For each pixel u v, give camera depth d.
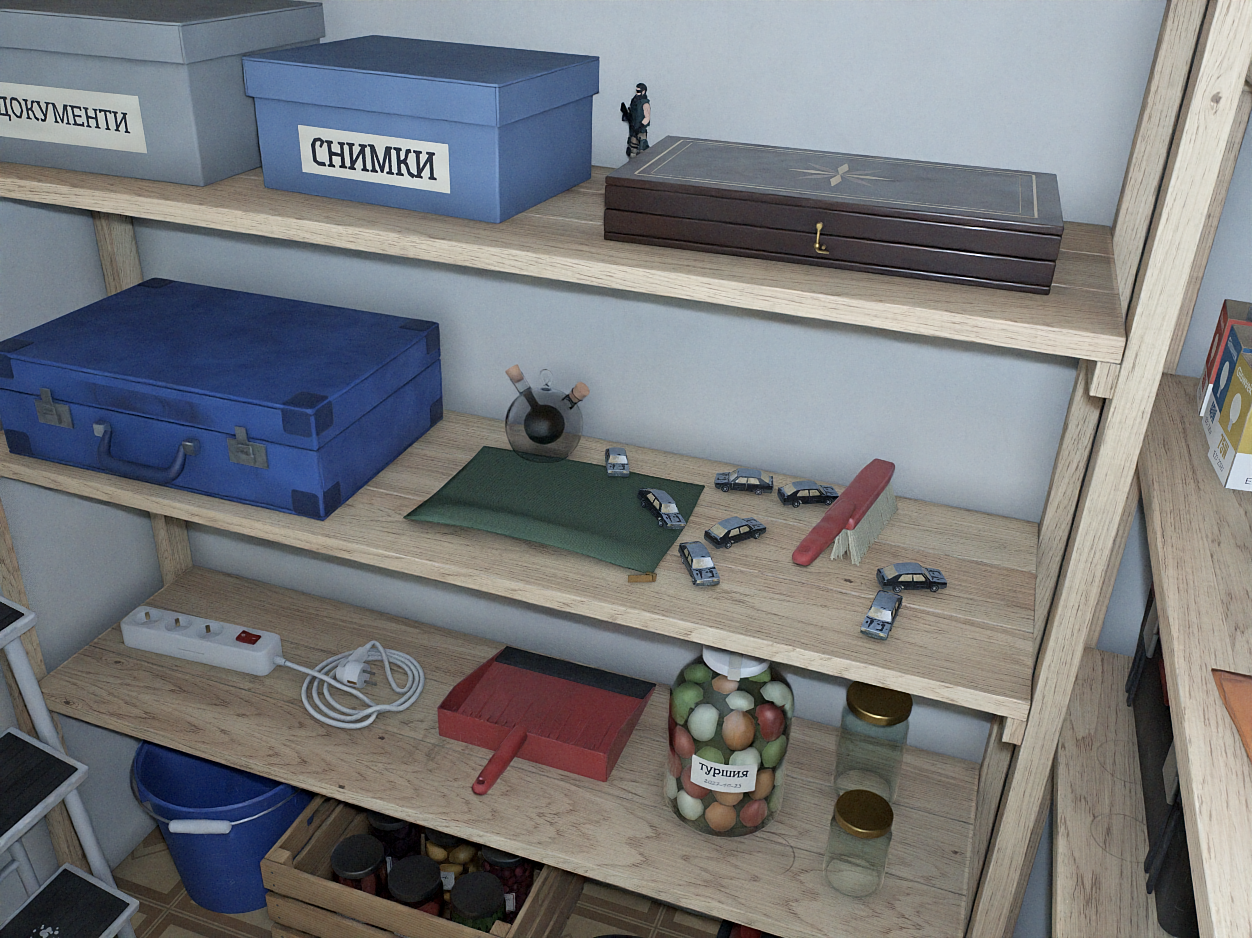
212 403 1.231
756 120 1.228
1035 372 1.246
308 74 1.074
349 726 1.504
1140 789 1.122
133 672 1.596
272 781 1.931
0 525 1.458
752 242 0.992
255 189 1.151
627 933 1.777
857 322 0.917
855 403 1.334
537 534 1.217
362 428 1.302
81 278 1.550
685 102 1.246
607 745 1.493
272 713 1.530
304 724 1.512
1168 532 0.868
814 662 1.079
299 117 1.104
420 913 1.546
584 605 1.145
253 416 1.221
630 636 1.607
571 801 1.404
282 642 1.672
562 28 1.256
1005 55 1.118
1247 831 0.589
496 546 1.224
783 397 1.362
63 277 1.519
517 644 1.688
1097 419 1.200
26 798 1.357
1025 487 1.308
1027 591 1.184
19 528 1.528
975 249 0.936
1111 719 1.217
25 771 1.386
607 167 1.302
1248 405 0.908
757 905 1.271
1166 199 0.799
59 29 1.115
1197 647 0.734
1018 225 0.917
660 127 1.268
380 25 1.328
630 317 1.385
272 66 1.086
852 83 1.178
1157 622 1.144
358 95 1.063
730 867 1.319
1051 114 1.127
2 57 1.155
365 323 1.430
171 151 1.143
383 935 1.593
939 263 0.950
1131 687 1.221
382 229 1.038
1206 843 0.580
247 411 1.220
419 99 1.039
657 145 1.133
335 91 1.070
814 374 1.336
